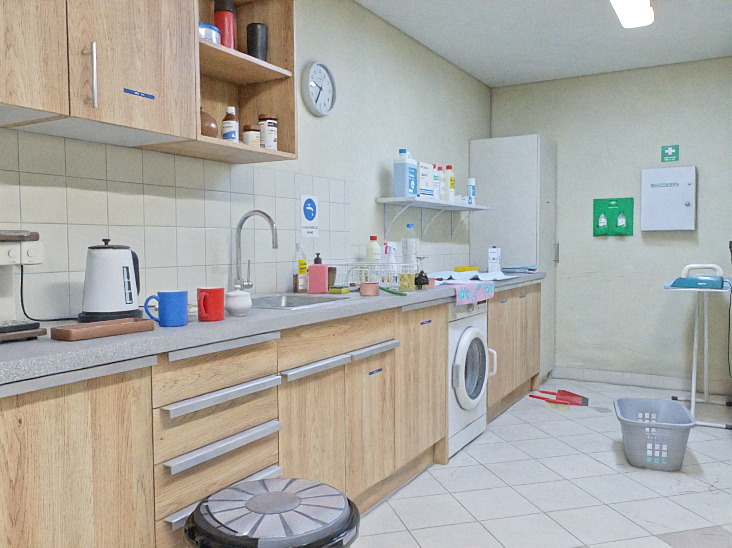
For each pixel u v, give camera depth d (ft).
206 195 8.220
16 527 4.165
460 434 11.183
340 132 11.039
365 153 11.805
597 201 16.484
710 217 15.233
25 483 4.212
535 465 10.502
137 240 7.278
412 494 9.321
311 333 7.068
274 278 9.482
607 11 11.976
